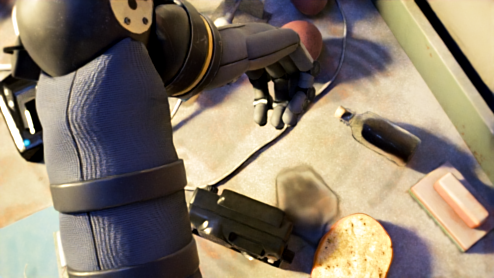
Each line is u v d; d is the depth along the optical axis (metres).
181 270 0.275
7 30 0.702
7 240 0.591
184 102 0.658
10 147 0.638
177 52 0.299
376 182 0.616
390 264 0.557
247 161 0.627
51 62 0.269
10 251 0.587
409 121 0.645
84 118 0.256
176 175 0.280
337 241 0.565
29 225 0.598
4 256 0.585
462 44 0.619
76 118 0.257
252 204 0.545
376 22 0.700
